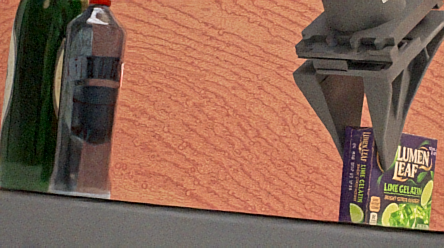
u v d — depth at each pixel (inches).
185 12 49.97
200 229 8.47
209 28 49.39
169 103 49.81
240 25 48.78
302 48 32.82
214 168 48.56
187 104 49.43
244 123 48.20
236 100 48.48
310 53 32.33
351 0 31.64
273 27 48.13
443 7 45.10
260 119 47.92
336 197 46.13
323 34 32.54
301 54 32.95
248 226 8.31
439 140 44.59
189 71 49.57
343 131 33.70
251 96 48.21
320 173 46.54
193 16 49.78
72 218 8.94
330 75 33.16
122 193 50.30
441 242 7.70
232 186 48.12
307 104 47.10
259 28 48.39
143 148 50.11
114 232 8.77
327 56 32.00
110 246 8.77
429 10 32.75
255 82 48.20
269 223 8.26
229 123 48.50
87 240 8.86
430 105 44.90
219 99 48.82
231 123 48.46
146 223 8.66
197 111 49.19
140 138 50.22
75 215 8.93
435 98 44.85
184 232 8.52
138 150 50.20
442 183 44.35
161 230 8.60
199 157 48.91
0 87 53.71
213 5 49.43
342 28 32.31
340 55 31.69
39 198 9.12
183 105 49.51
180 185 49.15
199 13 49.68
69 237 8.94
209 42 49.32
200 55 49.43
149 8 50.76
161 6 50.51
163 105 49.92
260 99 48.02
